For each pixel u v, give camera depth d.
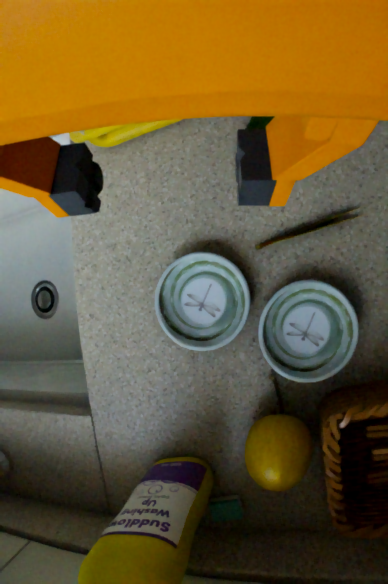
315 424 0.276
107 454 0.337
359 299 0.267
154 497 0.237
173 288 0.304
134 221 0.328
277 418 0.248
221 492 0.300
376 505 0.225
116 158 0.336
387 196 0.259
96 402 0.341
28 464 0.373
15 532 0.308
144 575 0.155
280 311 0.277
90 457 0.344
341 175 0.271
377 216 0.262
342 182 0.271
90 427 0.343
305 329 0.273
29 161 0.071
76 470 0.350
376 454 0.246
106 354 0.336
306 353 0.272
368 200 0.264
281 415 0.254
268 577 0.227
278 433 0.233
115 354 0.333
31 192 0.074
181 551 0.184
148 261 0.323
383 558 0.219
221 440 0.301
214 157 0.305
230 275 0.286
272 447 0.227
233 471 0.297
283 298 0.272
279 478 0.218
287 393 0.284
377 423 0.248
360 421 0.257
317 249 0.278
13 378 0.508
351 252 0.269
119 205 0.333
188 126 0.313
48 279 0.660
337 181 0.272
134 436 0.328
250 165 0.073
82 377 0.484
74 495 0.352
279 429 0.236
